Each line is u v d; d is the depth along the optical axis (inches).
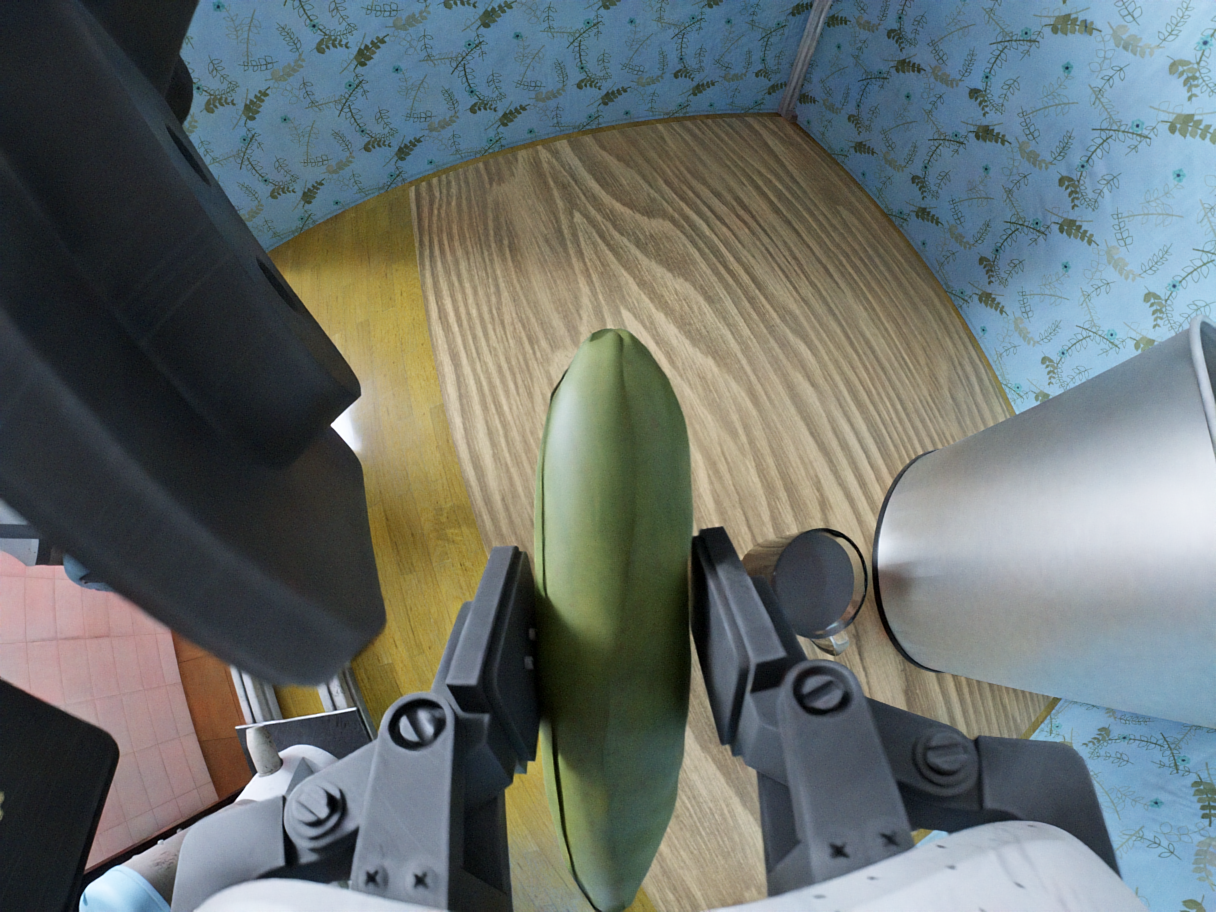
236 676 9.96
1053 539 5.85
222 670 35.99
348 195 17.79
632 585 2.74
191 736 30.80
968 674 9.22
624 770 2.61
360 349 15.59
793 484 14.31
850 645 12.48
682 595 3.01
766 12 14.78
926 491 11.66
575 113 19.30
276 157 13.21
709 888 9.32
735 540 13.65
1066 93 6.80
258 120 10.99
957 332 17.07
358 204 18.63
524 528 13.57
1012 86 8.65
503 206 18.16
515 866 9.56
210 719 33.14
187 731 30.62
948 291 17.87
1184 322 6.11
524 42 13.97
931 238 17.43
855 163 19.88
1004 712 11.12
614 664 2.64
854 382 15.71
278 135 12.28
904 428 15.17
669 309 16.37
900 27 11.45
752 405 15.19
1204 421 2.69
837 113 18.81
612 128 20.78
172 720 29.19
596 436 2.86
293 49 9.17
